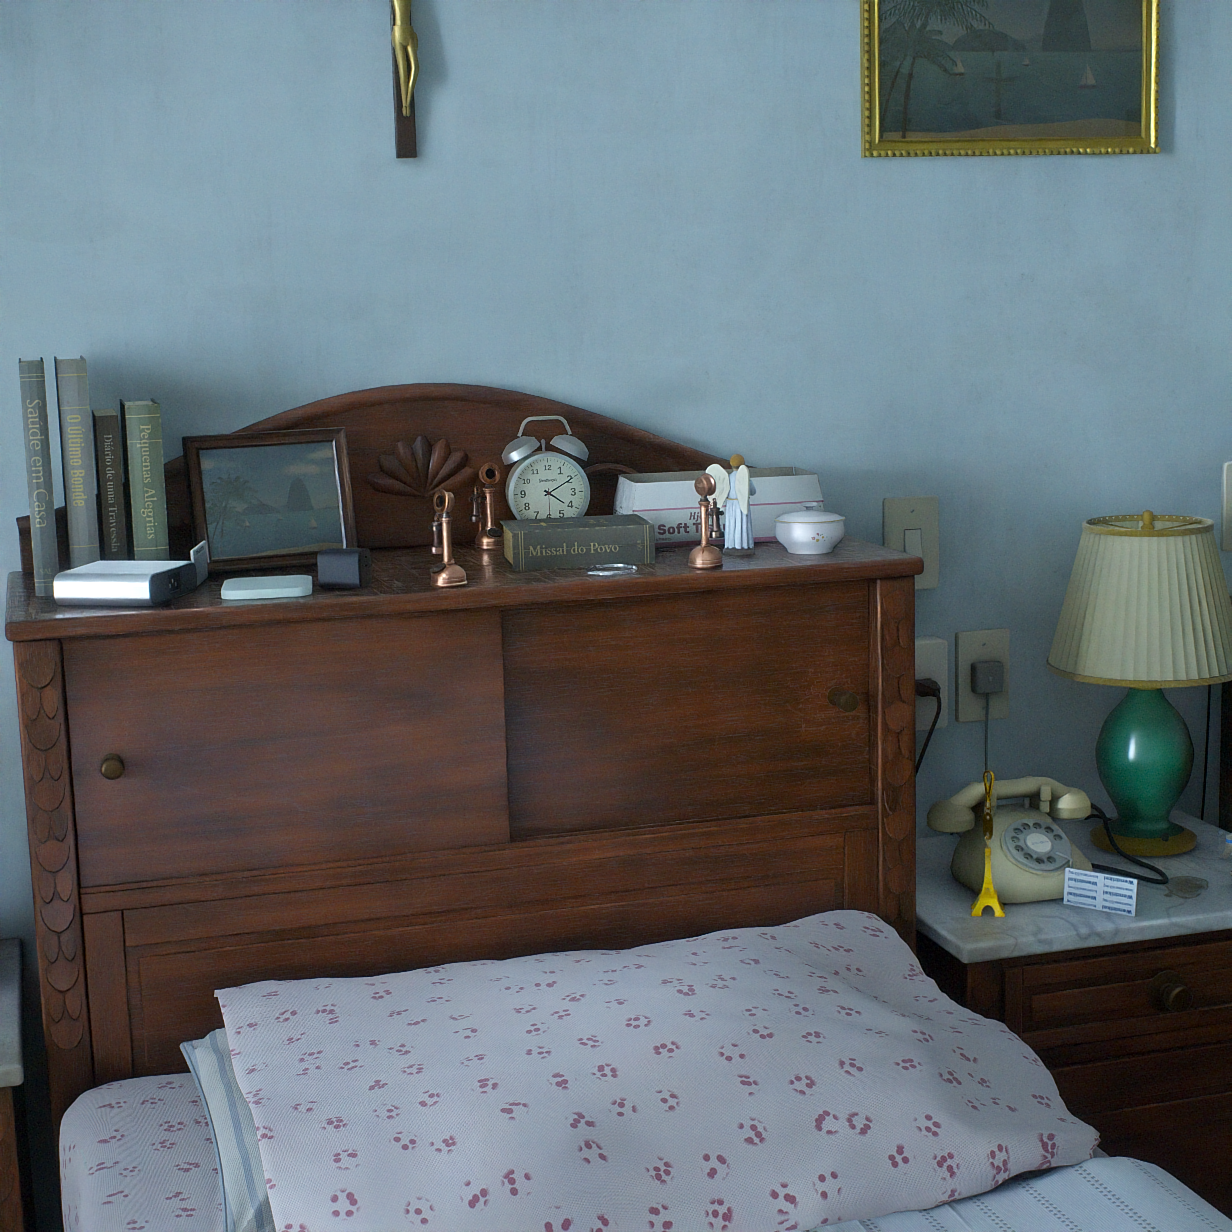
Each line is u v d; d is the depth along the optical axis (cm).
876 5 248.4
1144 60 258.9
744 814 222.9
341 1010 193.3
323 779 208.1
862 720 225.4
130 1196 179.1
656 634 217.3
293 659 205.4
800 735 223.6
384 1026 187.5
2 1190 198.2
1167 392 268.5
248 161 231.9
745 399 252.6
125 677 201.1
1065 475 266.2
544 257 243.0
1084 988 228.7
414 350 240.4
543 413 242.7
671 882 219.7
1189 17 261.3
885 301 255.7
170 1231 172.2
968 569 264.4
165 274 231.3
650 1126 169.9
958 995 227.1
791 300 252.3
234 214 232.4
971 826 241.5
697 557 216.5
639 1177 164.9
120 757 202.1
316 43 232.0
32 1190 237.3
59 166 226.4
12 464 229.8
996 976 225.3
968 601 265.1
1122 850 253.4
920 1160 169.0
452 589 207.5
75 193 227.3
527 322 243.6
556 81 240.2
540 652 214.1
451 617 209.3
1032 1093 184.0
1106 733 254.9
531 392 245.0
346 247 236.4
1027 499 265.2
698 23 243.8
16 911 237.5
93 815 202.3
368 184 236.0
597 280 245.2
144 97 227.8
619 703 217.3
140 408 214.8
